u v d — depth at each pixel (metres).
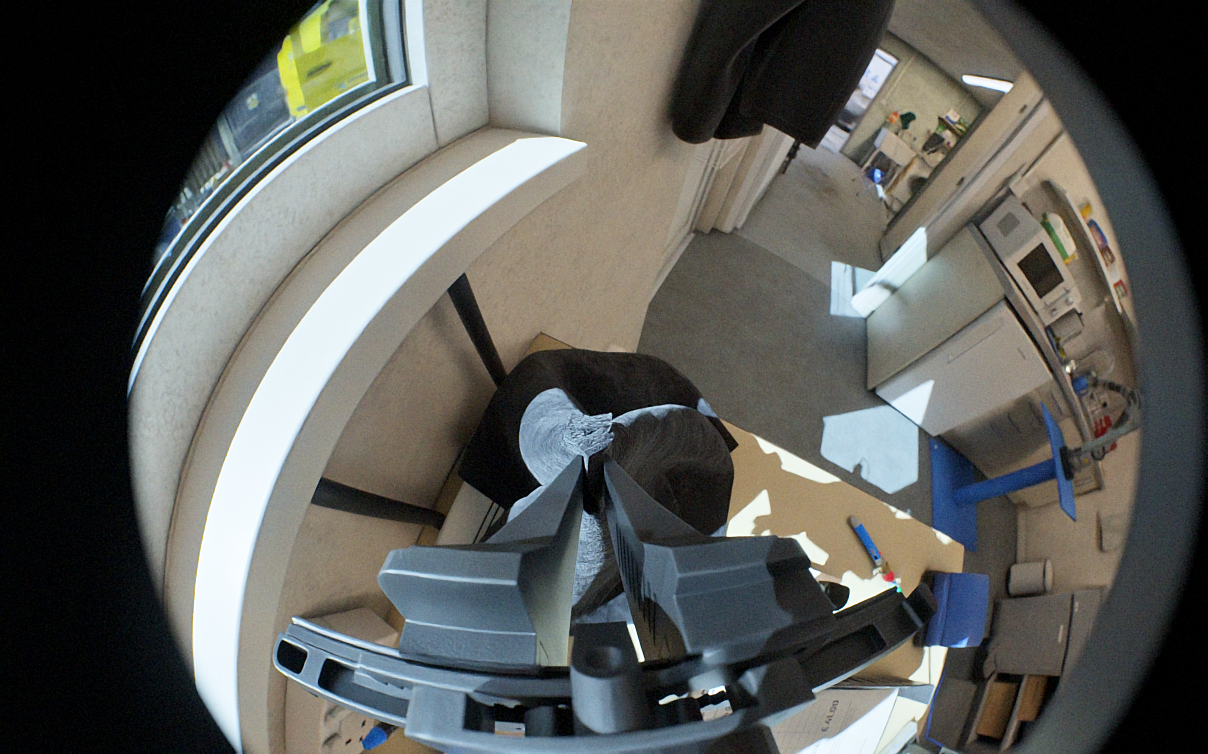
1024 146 0.416
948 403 1.200
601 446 0.110
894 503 1.252
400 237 0.104
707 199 1.398
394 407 0.152
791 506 0.320
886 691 0.238
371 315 0.089
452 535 0.203
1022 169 0.501
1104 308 0.548
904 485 1.308
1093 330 0.684
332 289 0.086
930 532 0.359
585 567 0.152
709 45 0.180
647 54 0.166
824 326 1.541
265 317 0.068
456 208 0.117
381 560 0.171
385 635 0.137
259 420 0.058
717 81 0.210
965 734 0.777
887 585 0.312
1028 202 0.590
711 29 0.166
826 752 0.200
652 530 0.075
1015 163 0.509
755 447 0.334
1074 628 0.511
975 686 0.964
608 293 0.501
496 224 0.136
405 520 0.165
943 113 2.091
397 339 0.108
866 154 3.335
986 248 0.774
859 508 0.340
